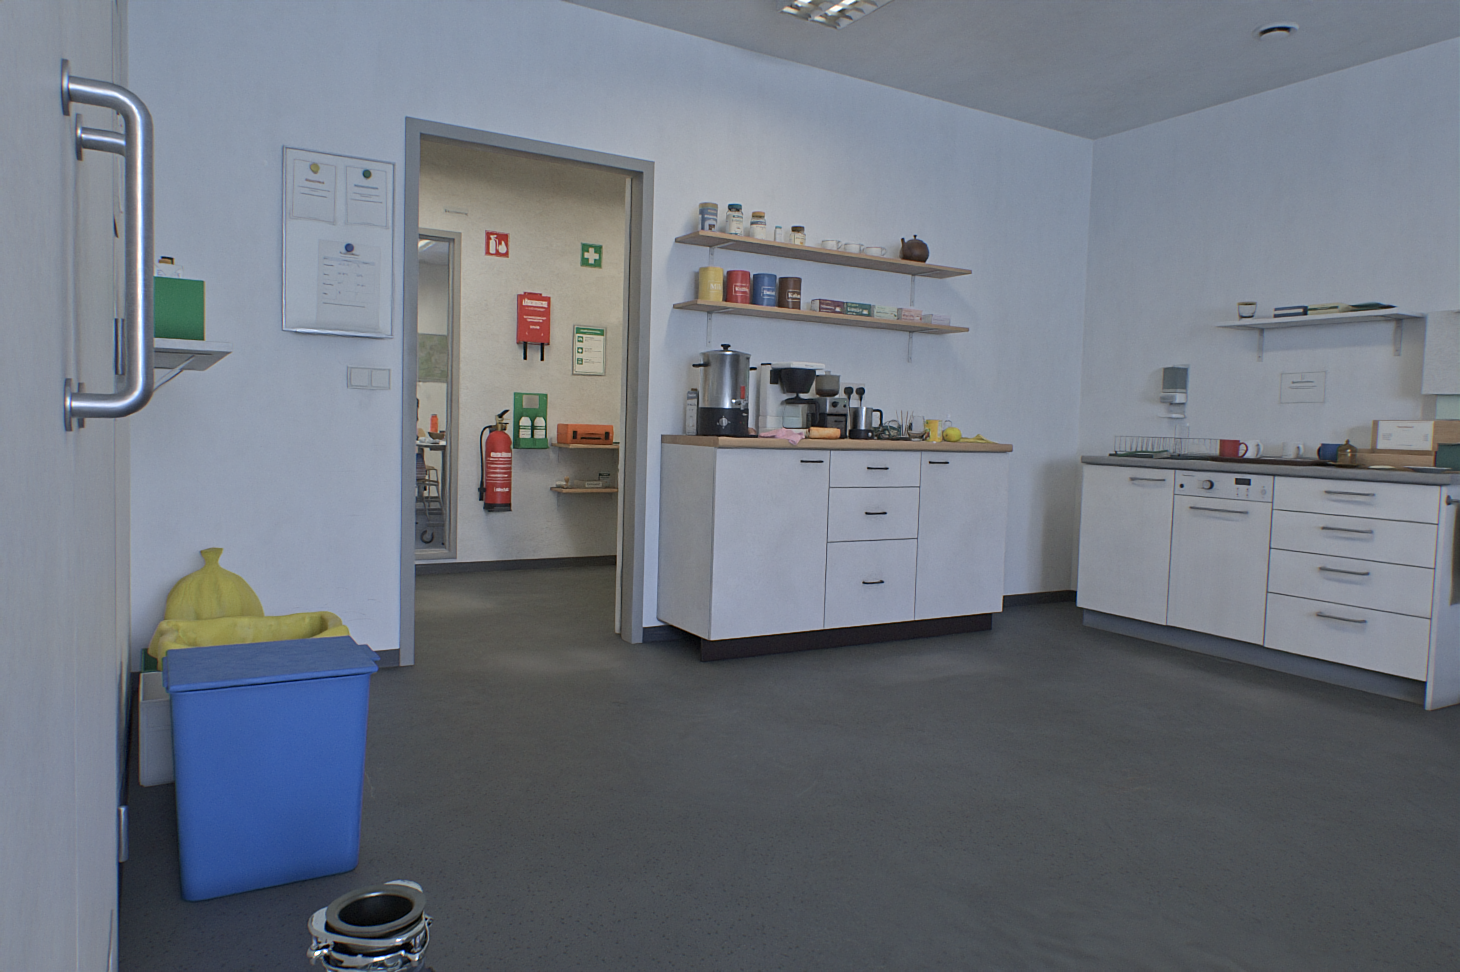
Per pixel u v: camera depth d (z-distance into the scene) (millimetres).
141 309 700
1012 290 5195
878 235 4714
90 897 934
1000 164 5091
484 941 1766
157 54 3167
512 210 5938
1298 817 2467
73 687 744
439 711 3131
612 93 3973
